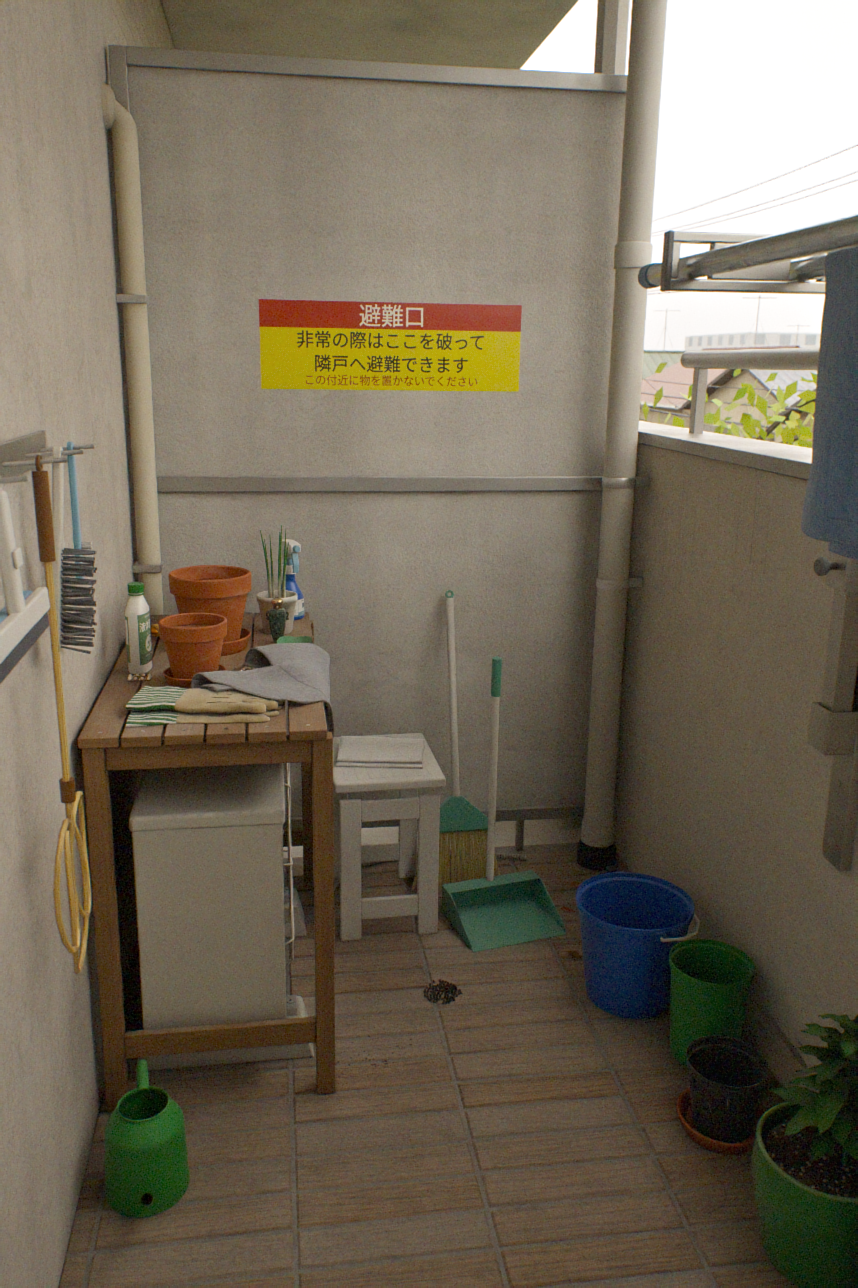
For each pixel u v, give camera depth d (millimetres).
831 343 1338
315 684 1924
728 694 2125
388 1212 1635
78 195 1859
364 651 2653
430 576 2628
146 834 1763
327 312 2431
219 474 2489
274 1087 1909
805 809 1826
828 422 1336
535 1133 1811
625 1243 1586
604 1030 2086
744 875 2072
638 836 2678
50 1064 1476
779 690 1909
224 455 2480
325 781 1741
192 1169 1721
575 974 2275
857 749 1631
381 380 2488
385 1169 1721
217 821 1774
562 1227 1612
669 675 2440
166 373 2414
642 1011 2115
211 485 2479
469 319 2482
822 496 1351
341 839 2323
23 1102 1322
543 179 2427
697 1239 1598
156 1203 1619
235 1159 1739
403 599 2633
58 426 1628
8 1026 1256
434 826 2357
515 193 2426
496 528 2621
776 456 1875
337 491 2526
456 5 3555
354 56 4160
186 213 2335
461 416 2538
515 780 2805
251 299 2400
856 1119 1478
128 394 2357
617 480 2497
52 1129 1483
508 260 2461
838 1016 1485
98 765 1677
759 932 2014
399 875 2680
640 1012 2115
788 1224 1478
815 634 1778
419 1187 1685
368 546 2585
